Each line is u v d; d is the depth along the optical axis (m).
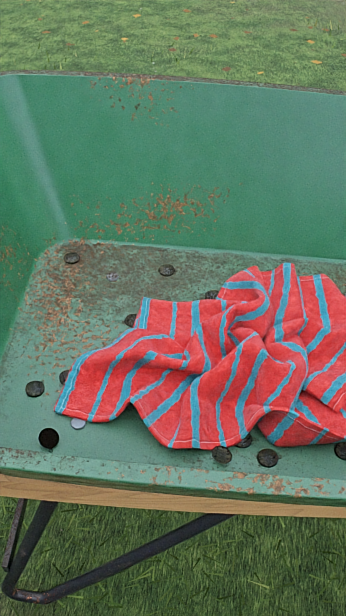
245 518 1.124
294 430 0.724
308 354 0.844
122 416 0.780
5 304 0.880
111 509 1.131
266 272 0.965
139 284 0.952
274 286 0.939
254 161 0.952
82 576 0.950
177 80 0.917
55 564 1.049
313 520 1.122
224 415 0.777
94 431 0.763
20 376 0.820
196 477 0.451
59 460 0.457
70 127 0.954
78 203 0.998
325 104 0.911
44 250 0.997
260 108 0.922
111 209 0.998
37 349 0.854
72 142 0.962
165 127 0.943
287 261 0.997
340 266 0.994
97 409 0.780
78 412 0.773
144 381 0.812
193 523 0.867
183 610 0.998
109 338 0.872
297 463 0.737
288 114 0.921
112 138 0.956
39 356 0.846
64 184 0.988
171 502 0.780
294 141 0.936
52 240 1.008
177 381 0.814
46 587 1.018
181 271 0.975
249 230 0.993
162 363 0.789
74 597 1.008
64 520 1.111
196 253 1.007
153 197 0.986
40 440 0.737
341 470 0.730
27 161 0.968
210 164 0.959
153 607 1.001
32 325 0.886
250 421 0.736
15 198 0.958
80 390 0.801
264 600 1.010
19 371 0.826
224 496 0.655
